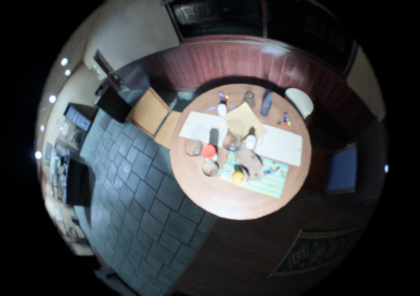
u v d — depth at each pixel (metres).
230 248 0.966
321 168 0.722
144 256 0.967
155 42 1.091
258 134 0.700
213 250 0.986
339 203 0.723
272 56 0.847
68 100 1.478
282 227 0.941
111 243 1.041
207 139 0.764
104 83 1.447
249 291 0.443
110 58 1.465
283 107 0.752
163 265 0.892
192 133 0.805
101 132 2.497
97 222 1.293
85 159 2.208
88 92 2.539
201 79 1.670
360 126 0.535
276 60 0.866
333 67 0.449
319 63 0.545
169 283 0.660
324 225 0.696
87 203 1.571
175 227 1.191
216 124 0.796
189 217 1.229
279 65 0.903
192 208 1.274
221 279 0.709
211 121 0.814
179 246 1.061
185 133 0.817
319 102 0.954
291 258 0.641
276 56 0.821
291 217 0.964
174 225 1.205
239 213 0.548
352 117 0.620
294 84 1.005
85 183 1.893
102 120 2.795
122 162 1.784
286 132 0.671
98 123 2.862
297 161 0.583
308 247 0.626
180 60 1.388
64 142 1.574
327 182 0.602
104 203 1.494
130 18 0.525
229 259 0.886
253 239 0.967
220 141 0.740
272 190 0.556
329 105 0.862
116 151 1.946
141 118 0.996
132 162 1.728
